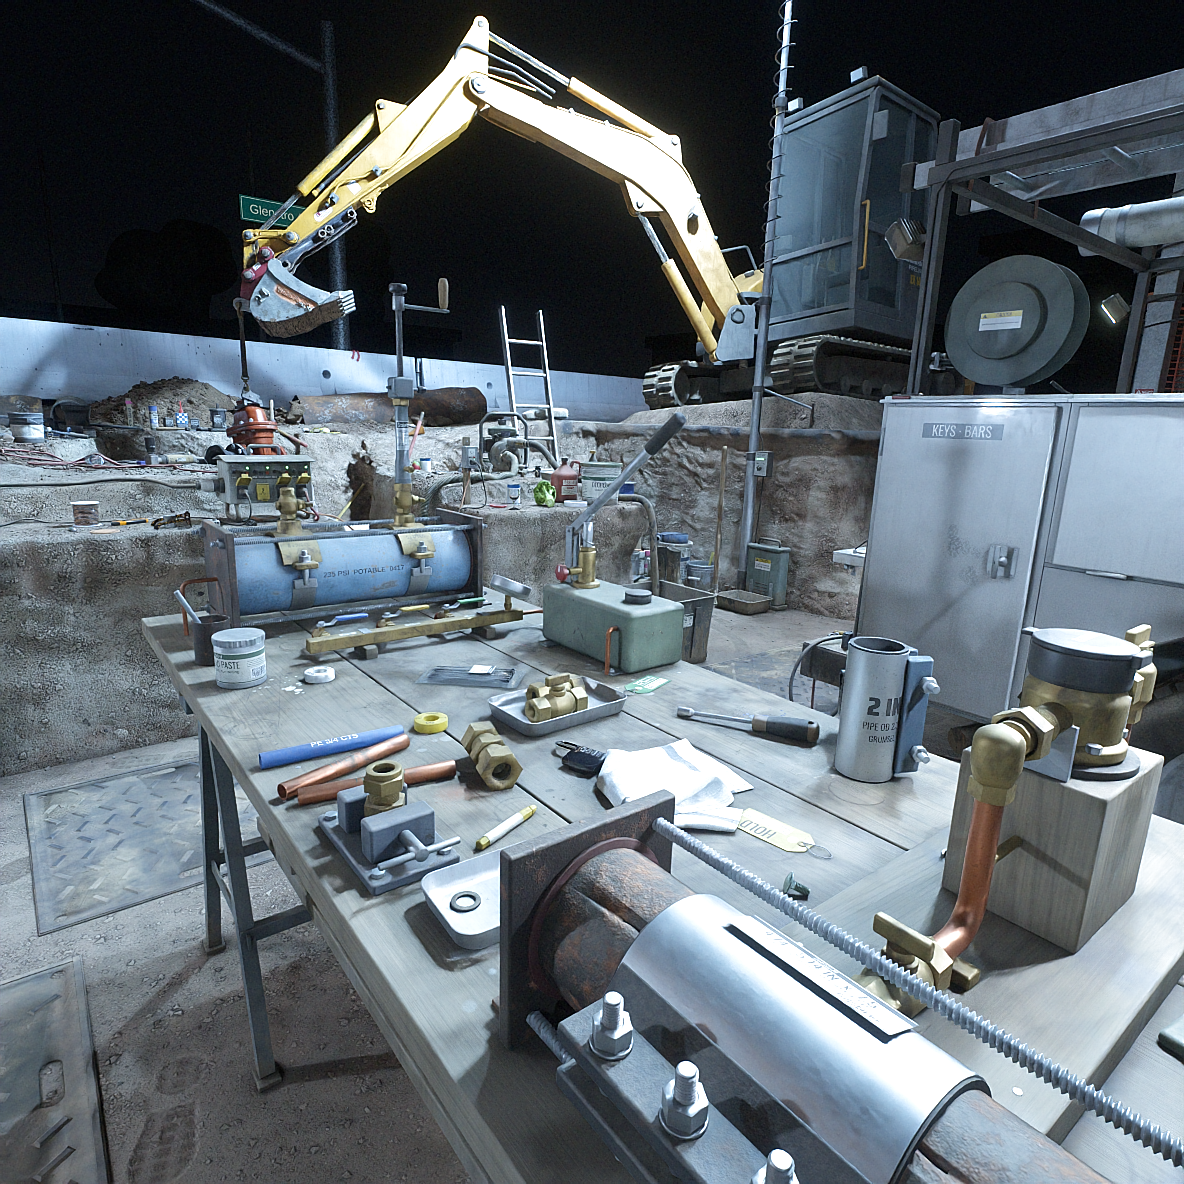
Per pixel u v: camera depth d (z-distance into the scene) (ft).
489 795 3.153
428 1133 4.656
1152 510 6.099
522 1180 1.560
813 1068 1.299
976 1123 1.195
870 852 2.814
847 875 2.664
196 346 27.103
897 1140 1.174
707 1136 1.289
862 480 18.541
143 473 12.935
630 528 14.641
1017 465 6.873
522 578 13.255
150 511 10.835
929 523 7.599
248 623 5.216
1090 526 6.464
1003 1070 1.716
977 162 7.081
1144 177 7.553
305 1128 4.666
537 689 4.018
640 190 20.735
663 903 1.722
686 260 21.655
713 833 2.912
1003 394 7.331
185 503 11.135
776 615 17.887
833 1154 1.201
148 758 9.541
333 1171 4.405
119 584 9.568
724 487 20.351
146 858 7.392
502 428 16.865
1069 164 7.966
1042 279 6.995
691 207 21.084
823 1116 1.241
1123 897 2.315
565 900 1.818
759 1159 1.251
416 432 21.590
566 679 3.898
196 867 7.288
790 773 3.440
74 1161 4.401
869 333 20.910
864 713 3.304
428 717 3.857
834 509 18.010
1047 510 6.783
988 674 7.307
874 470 18.955
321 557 5.477
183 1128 4.640
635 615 4.601
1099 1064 1.751
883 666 3.233
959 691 7.557
